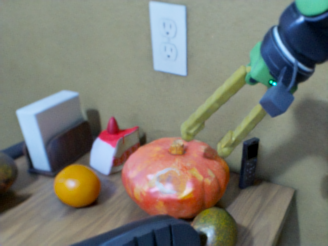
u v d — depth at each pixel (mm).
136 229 342
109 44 637
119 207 558
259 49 369
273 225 555
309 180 641
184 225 371
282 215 581
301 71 351
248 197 617
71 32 652
